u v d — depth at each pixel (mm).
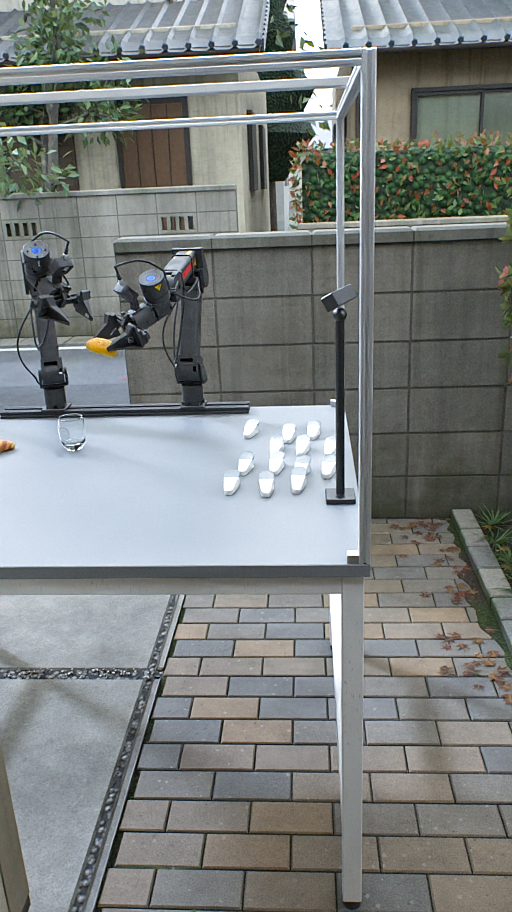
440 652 2410
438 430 3224
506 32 8906
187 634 2568
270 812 1825
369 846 1721
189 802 1866
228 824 1797
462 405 3181
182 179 9492
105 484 1684
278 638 2523
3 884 1101
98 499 1604
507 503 3320
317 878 1648
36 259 1811
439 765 1948
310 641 2497
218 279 3061
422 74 9522
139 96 1448
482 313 3045
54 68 1050
